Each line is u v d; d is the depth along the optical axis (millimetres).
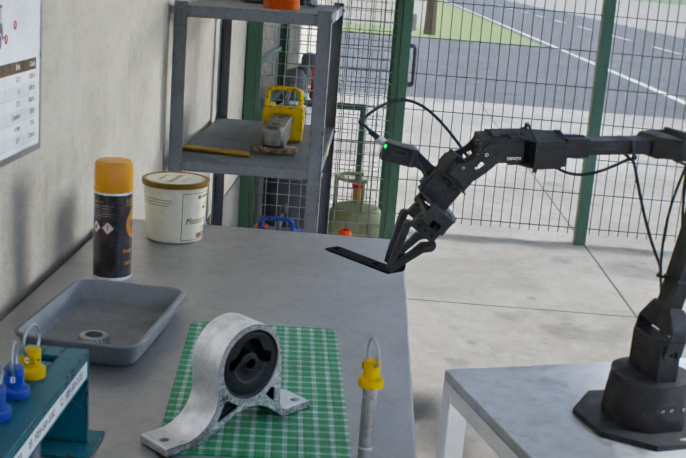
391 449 1172
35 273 1690
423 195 1369
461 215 6314
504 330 4281
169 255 1871
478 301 4644
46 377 1014
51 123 1709
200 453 1123
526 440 1467
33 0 1538
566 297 4803
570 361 3980
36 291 1617
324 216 3507
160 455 1114
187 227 1945
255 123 3370
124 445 1130
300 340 1490
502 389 1647
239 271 1807
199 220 1965
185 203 1928
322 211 3503
